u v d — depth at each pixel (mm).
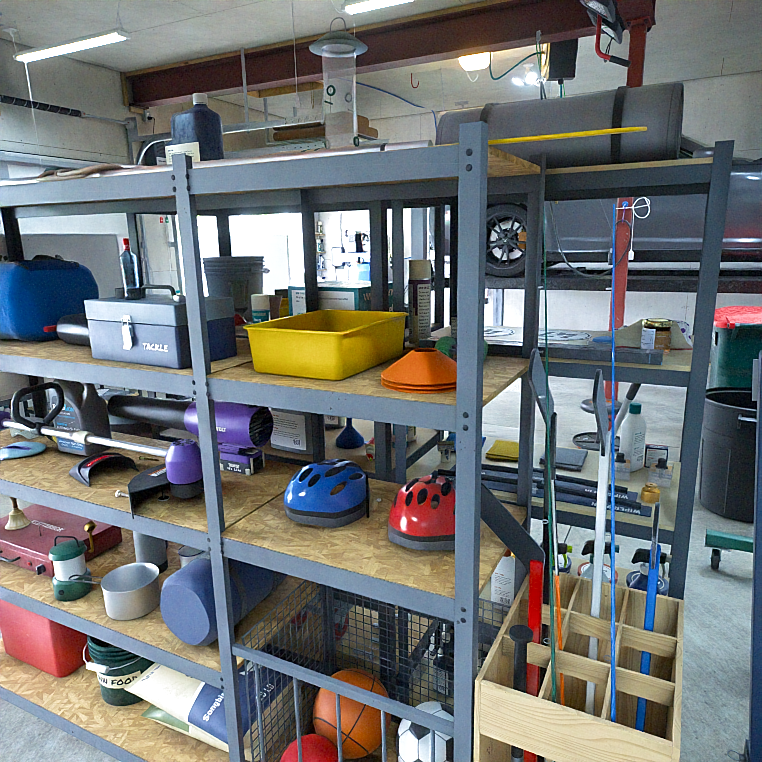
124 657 1984
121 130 6313
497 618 1765
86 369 1548
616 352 1421
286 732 1912
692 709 2129
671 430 5092
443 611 1205
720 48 5892
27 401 5610
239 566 1715
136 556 2025
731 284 4996
